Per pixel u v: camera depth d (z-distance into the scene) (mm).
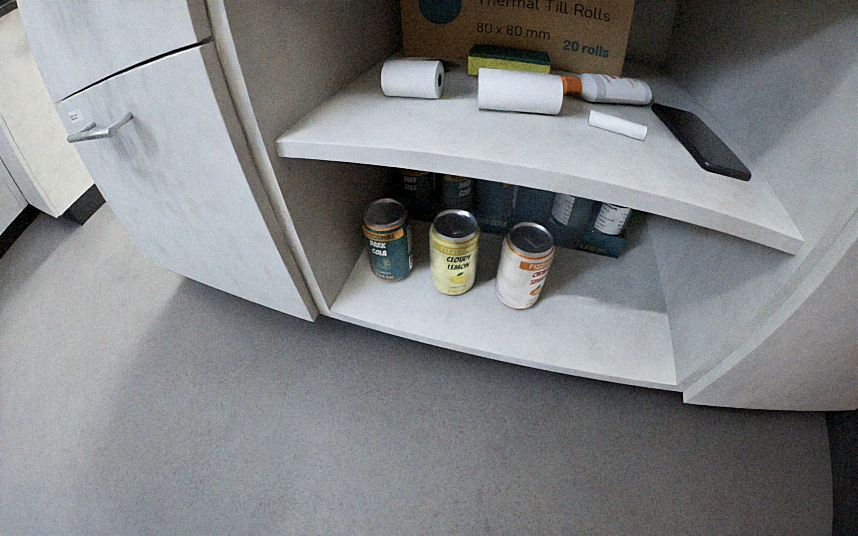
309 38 293
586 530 324
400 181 553
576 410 451
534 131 269
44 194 725
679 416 409
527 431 439
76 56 225
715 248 318
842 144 107
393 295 484
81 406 448
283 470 413
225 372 526
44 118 647
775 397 264
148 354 547
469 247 402
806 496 214
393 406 483
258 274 424
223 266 449
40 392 450
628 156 240
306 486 398
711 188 209
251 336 579
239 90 240
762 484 277
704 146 242
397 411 477
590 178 218
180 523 334
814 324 172
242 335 580
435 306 466
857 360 158
